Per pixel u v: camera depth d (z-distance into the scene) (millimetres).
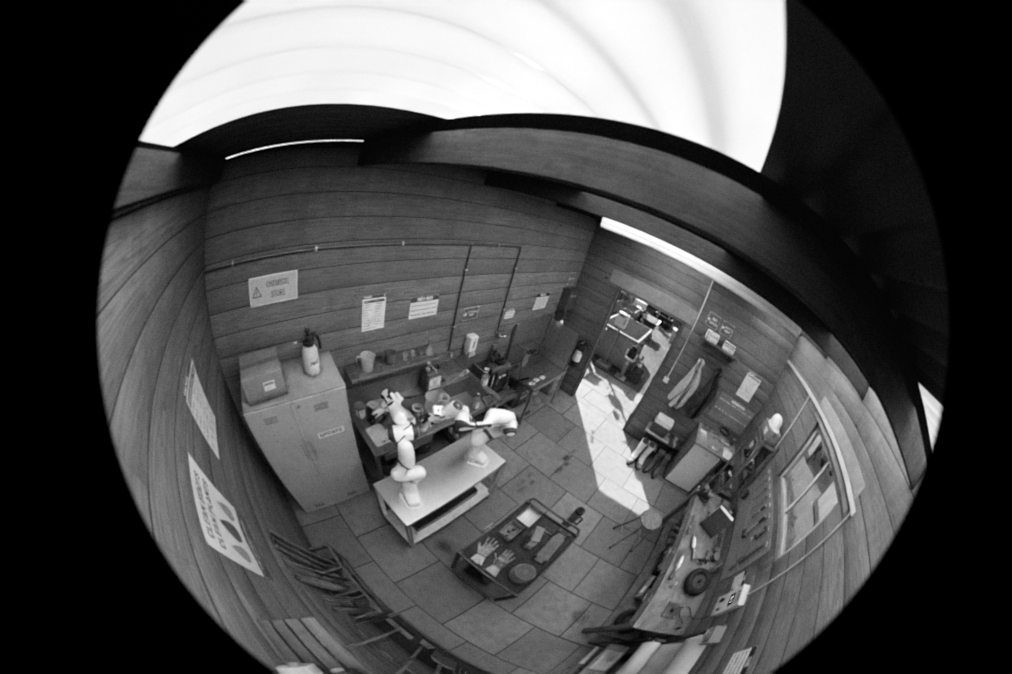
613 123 425
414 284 2165
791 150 140
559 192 1777
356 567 1230
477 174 2061
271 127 375
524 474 3101
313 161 995
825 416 926
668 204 410
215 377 681
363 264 1704
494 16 133
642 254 3733
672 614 704
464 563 1694
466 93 451
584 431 4118
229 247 720
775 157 209
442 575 1573
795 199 227
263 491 831
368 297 1858
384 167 1434
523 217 2773
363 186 1396
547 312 4186
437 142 752
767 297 1057
